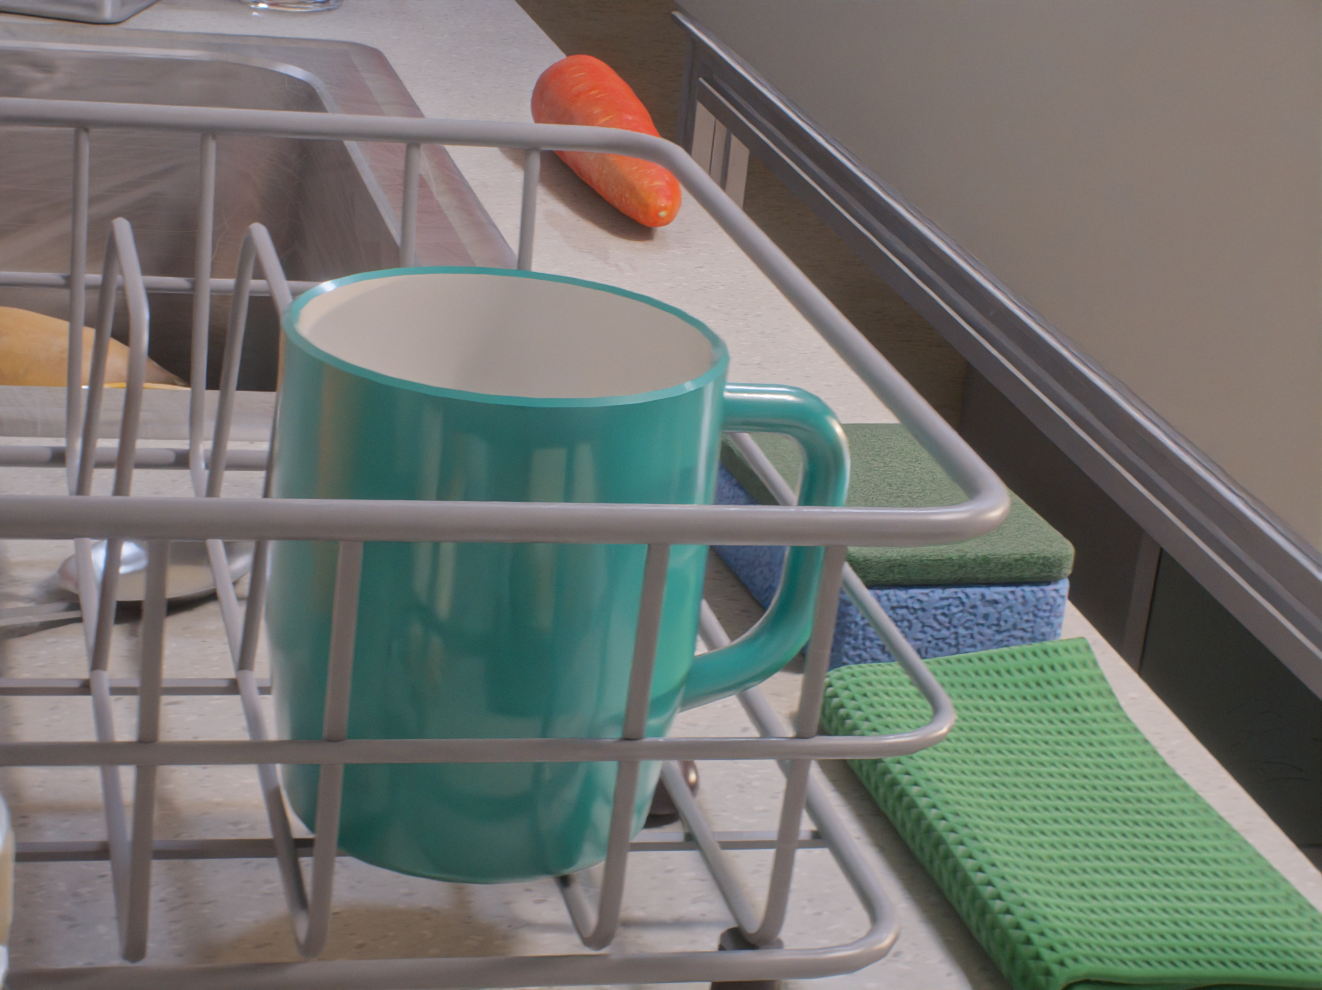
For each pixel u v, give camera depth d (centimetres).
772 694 66.2
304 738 50.6
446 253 98.1
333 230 113.9
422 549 47.7
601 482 47.7
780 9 172.7
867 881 52.6
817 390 88.6
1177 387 116.8
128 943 46.8
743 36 180.6
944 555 67.0
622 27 259.8
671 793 55.8
